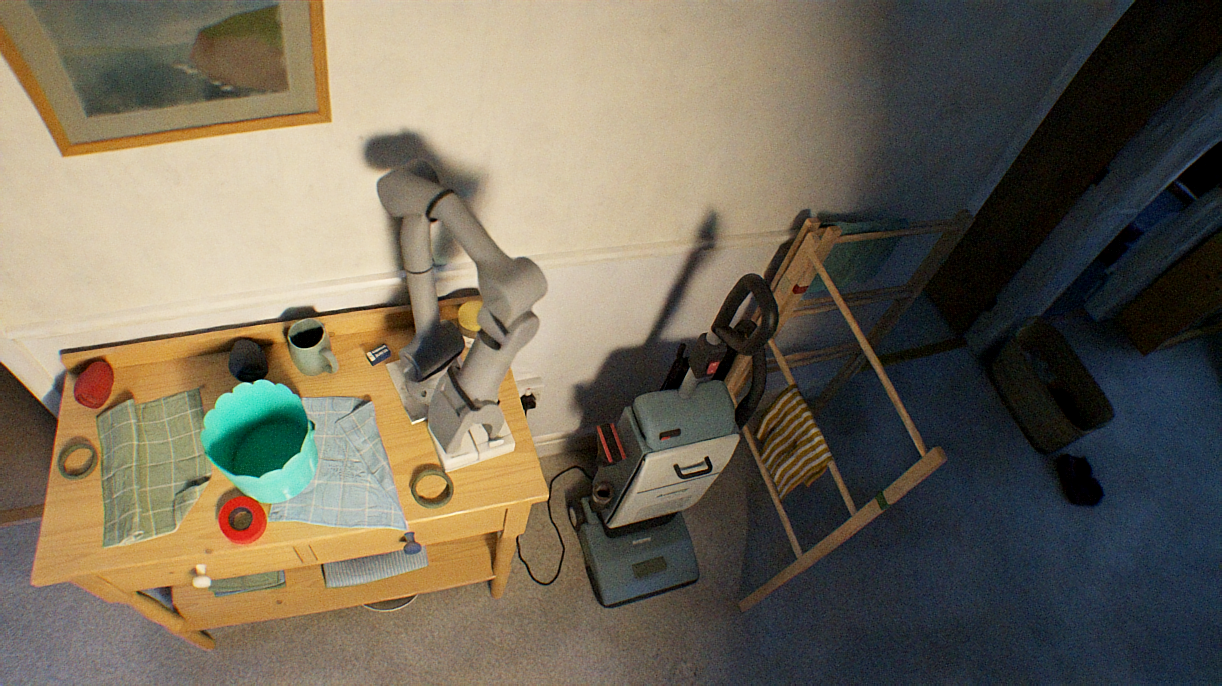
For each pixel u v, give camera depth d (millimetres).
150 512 992
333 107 933
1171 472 2562
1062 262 2286
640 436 1471
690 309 1703
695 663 1770
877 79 1229
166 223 978
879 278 1899
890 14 1098
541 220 1278
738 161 1312
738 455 2237
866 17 1091
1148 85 1824
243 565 1102
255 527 1008
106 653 1453
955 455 2400
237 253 1086
